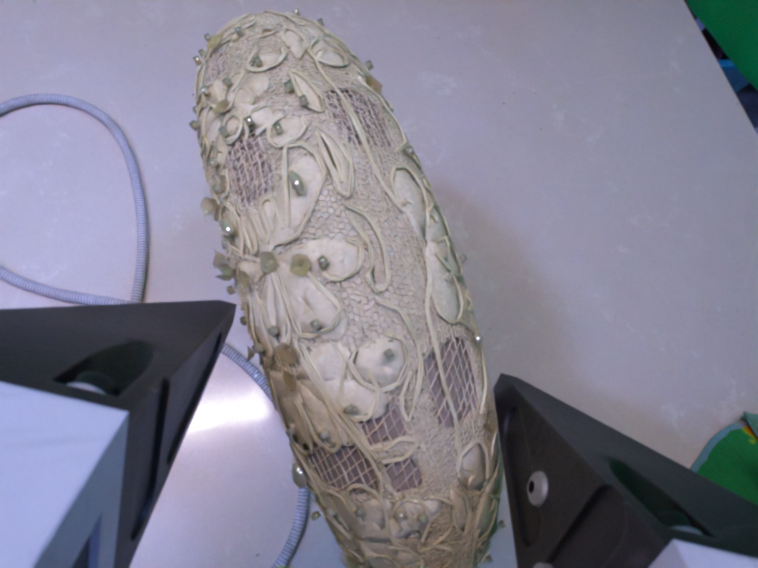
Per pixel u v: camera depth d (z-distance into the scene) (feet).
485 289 1.034
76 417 0.180
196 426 0.876
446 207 1.085
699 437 0.990
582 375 1.000
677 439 0.983
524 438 0.360
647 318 1.061
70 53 1.087
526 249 1.077
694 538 0.226
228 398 0.898
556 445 0.312
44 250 0.941
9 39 1.078
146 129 1.051
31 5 1.113
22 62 1.064
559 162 1.163
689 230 1.149
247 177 0.365
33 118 1.026
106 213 0.980
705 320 1.078
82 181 0.995
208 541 0.822
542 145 1.172
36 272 0.926
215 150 0.396
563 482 0.295
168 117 1.067
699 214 1.167
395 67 1.190
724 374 1.042
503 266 1.056
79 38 1.102
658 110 1.255
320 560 0.834
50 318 0.267
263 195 0.355
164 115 1.068
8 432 0.168
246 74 0.397
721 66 3.727
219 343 0.369
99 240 0.961
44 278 0.925
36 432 0.171
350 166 0.350
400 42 1.217
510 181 1.128
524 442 0.358
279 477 0.867
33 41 1.084
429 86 1.185
